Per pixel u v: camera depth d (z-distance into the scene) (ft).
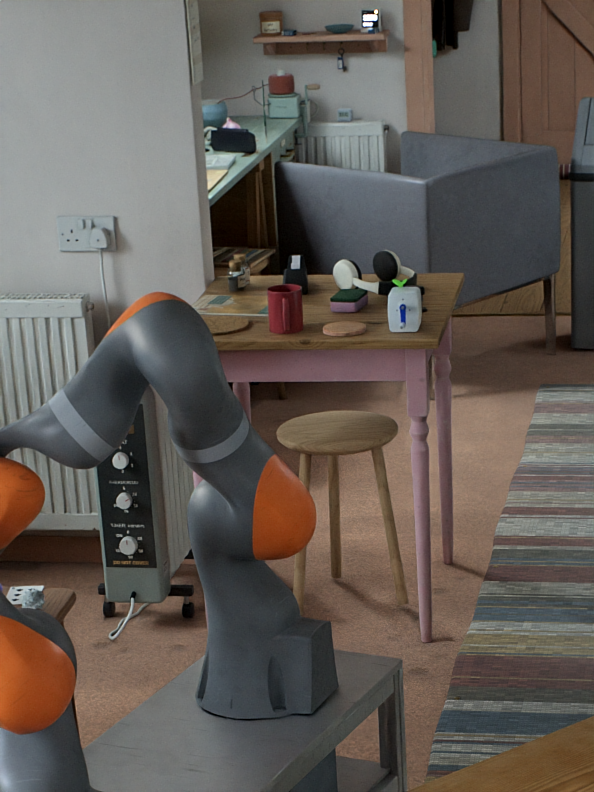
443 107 34.345
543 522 19.262
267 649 12.713
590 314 24.321
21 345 17.886
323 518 19.686
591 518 19.301
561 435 21.618
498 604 17.493
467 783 7.407
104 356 11.626
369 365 16.038
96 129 17.390
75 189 17.618
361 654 13.609
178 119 17.242
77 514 18.407
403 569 18.376
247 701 12.753
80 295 17.817
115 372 11.608
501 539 18.907
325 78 25.361
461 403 22.878
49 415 11.576
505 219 23.101
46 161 17.567
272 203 24.015
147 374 11.510
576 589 17.719
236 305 16.898
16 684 10.251
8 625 10.291
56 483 18.327
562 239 30.054
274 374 16.174
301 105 25.198
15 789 10.660
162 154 17.378
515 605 17.457
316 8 25.060
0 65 17.318
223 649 12.769
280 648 12.730
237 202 24.079
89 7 17.011
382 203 22.549
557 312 26.279
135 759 12.344
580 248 24.059
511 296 27.140
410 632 17.070
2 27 17.194
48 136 17.481
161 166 17.418
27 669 10.264
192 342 11.369
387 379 16.061
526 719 15.425
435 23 33.550
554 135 34.226
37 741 10.776
